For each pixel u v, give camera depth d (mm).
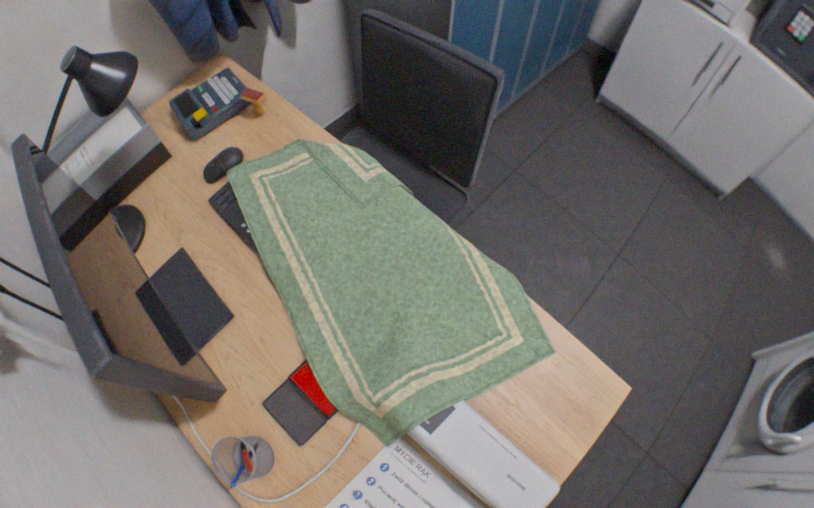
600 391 698
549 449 660
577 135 1870
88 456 374
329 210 850
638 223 1673
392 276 771
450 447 601
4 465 234
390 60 975
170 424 656
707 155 1609
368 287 764
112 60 544
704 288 1543
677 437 1296
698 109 1490
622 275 1575
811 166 1422
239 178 868
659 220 1680
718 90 1341
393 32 900
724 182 1618
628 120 1915
